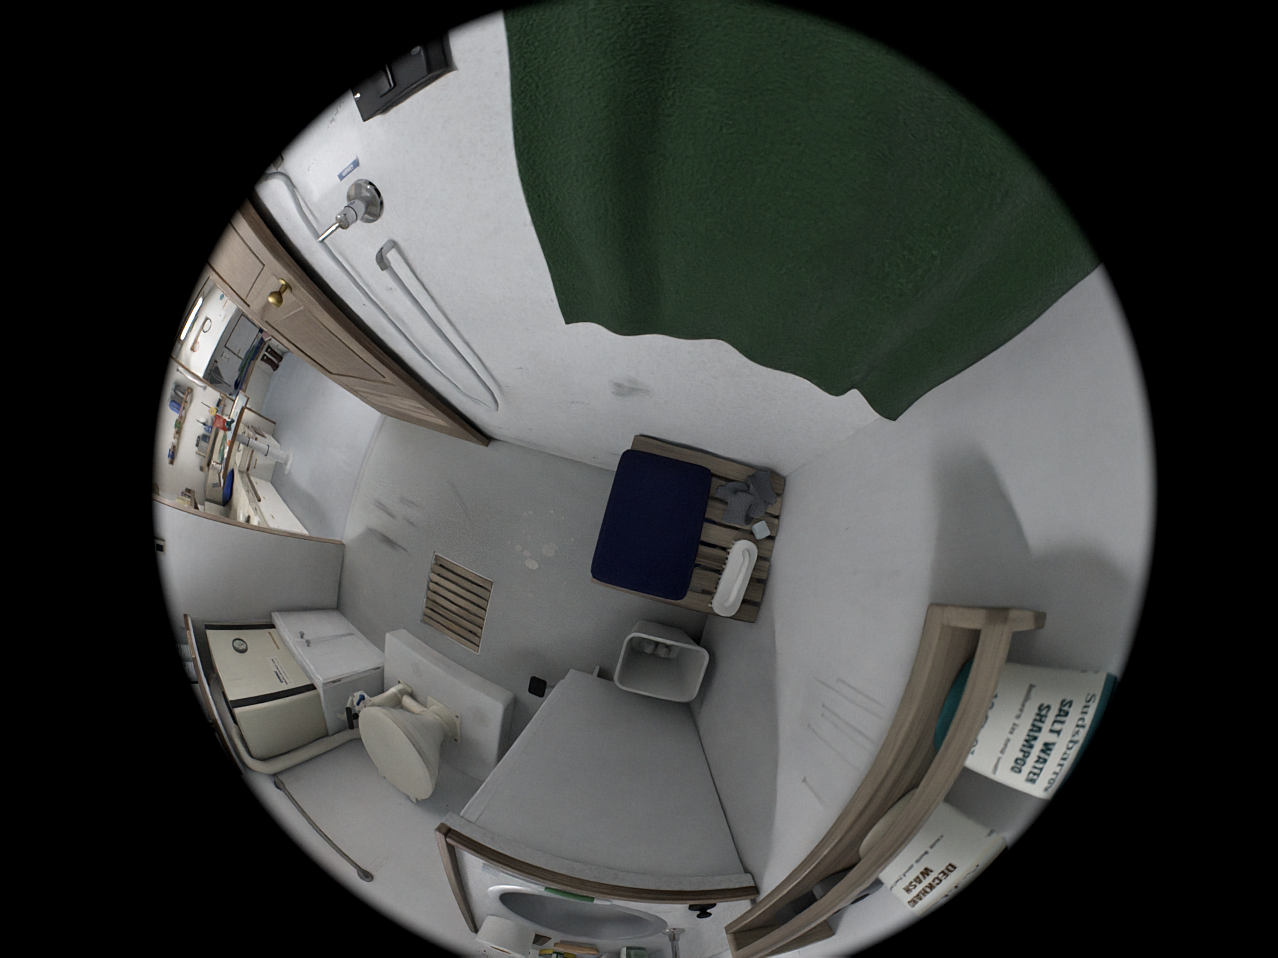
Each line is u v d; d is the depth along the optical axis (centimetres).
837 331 18.3
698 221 13.5
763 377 37.4
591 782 35.7
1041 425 8.1
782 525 63.1
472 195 15.5
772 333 20.4
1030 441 9.5
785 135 5.9
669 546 58.2
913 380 17.5
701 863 18.1
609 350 41.1
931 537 21.1
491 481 110.4
